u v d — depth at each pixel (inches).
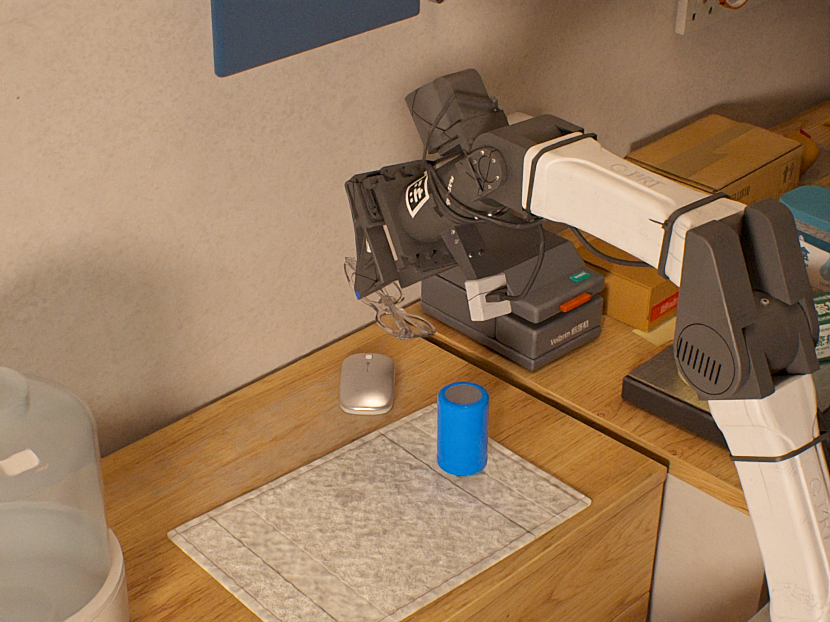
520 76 70.92
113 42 52.97
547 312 64.17
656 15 77.41
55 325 55.85
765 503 42.52
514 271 64.90
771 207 41.76
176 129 56.59
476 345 67.29
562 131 47.11
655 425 61.98
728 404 41.93
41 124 52.03
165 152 56.62
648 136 81.22
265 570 53.30
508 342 65.65
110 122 54.19
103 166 54.71
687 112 83.26
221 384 63.71
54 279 55.00
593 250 47.37
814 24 90.20
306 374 64.93
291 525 55.55
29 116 51.54
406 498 57.10
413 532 55.32
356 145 64.31
